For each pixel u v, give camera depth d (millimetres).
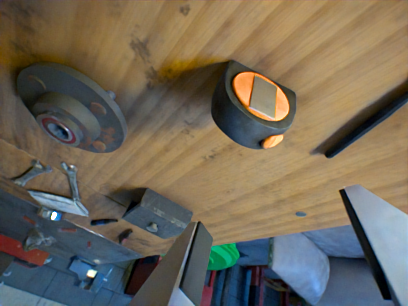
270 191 348
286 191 337
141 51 226
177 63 226
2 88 325
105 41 228
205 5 181
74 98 254
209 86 236
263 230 452
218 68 219
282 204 366
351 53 181
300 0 164
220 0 176
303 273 1224
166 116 284
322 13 166
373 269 58
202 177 366
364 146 243
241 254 3168
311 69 198
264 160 299
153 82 250
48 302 2046
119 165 404
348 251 1271
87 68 259
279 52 194
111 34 220
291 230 423
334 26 170
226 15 183
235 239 522
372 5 156
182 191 417
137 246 787
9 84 314
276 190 342
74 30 227
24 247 944
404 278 52
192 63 222
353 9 160
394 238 60
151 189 440
